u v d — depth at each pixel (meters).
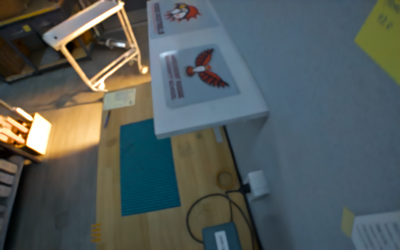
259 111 0.421
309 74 0.256
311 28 0.226
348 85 0.190
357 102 0.183
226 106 0.434
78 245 1.454
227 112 0.426
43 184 1.760
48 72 2.716
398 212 0.152
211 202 0.838
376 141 0.168
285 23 0.280
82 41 2.705
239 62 0.507
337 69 0.201
